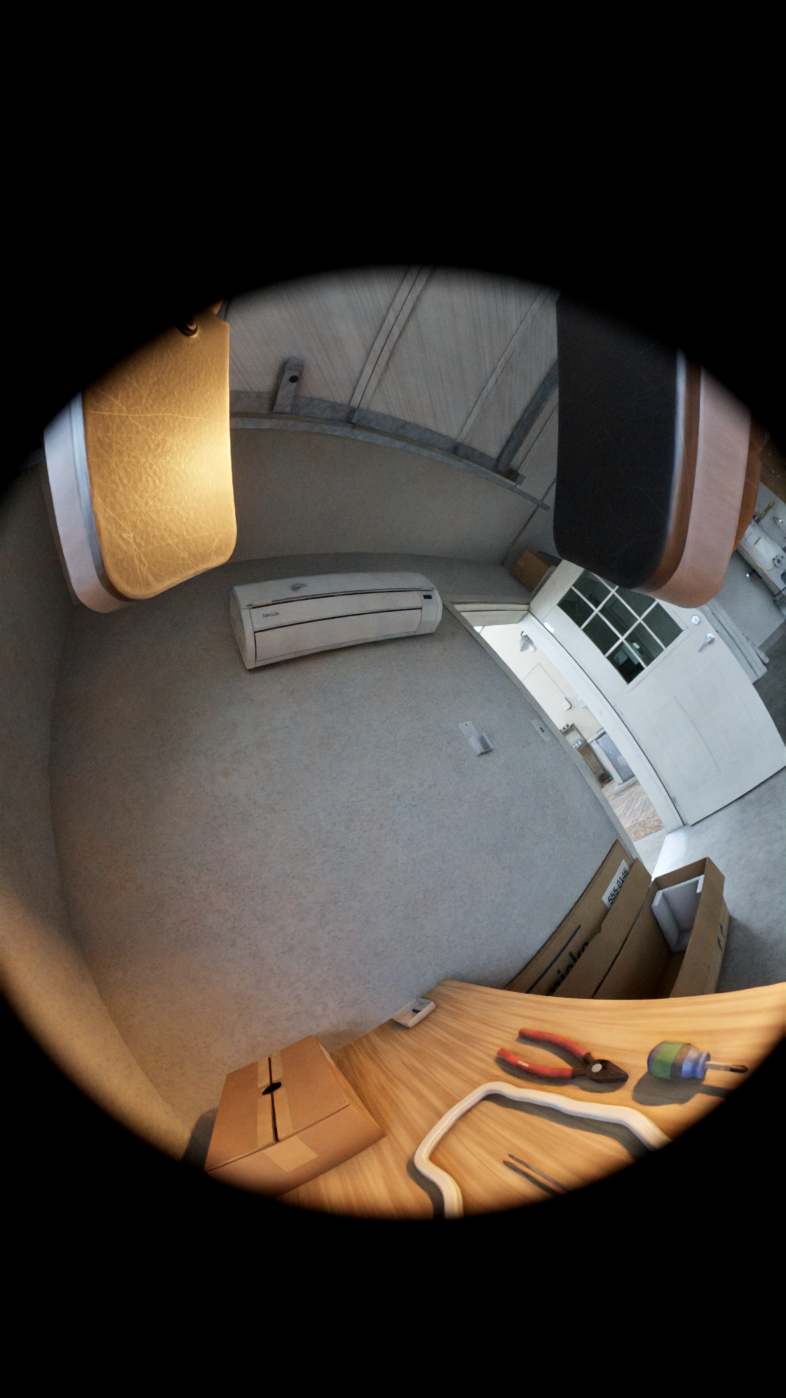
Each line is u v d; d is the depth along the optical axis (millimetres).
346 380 490
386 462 1124
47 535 389
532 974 674
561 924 799
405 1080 260
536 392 700
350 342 357
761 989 77
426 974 627
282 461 874
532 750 1192
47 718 493
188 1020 360
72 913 345
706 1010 111
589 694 1967
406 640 1268
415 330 359
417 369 517
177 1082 244
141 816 564
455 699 1178
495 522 1885
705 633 1138
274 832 698
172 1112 182
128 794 571
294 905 622
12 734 307
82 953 310
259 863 643
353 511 1323
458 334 392
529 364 542
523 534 2145
